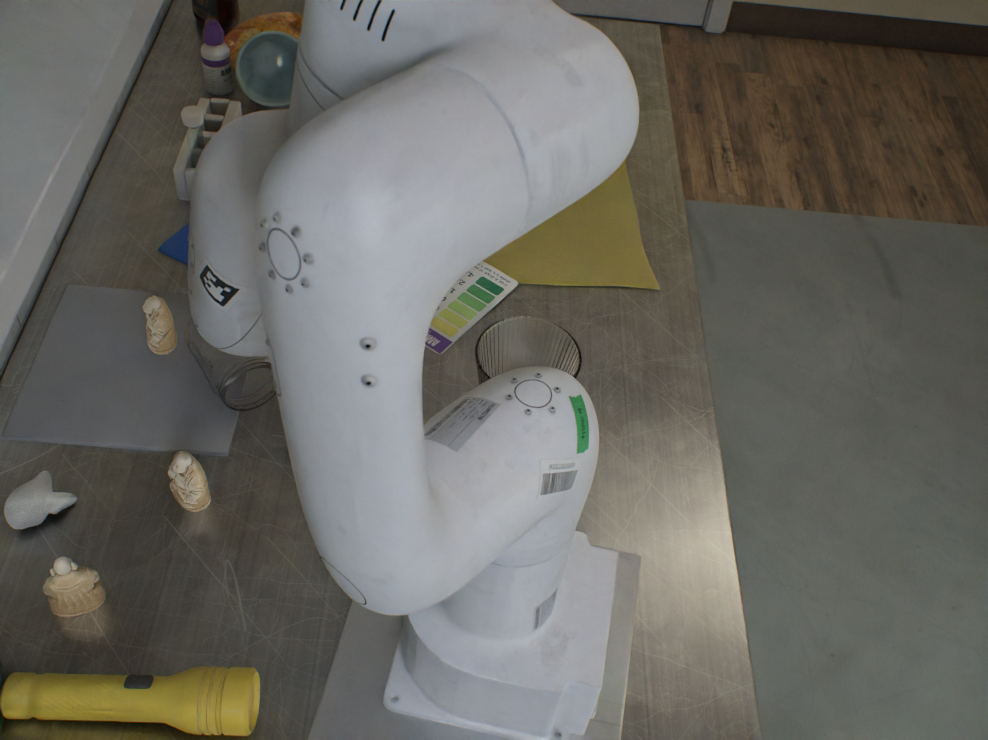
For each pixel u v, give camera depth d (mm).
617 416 943
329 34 457
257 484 860
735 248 2502
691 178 2669
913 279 2486
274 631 775
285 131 532
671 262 1088
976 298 2460
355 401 409
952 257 2553
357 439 423
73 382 908
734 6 3106
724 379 2216
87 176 1085
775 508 2005
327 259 371
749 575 1900
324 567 814
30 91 427
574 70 417
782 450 2101
